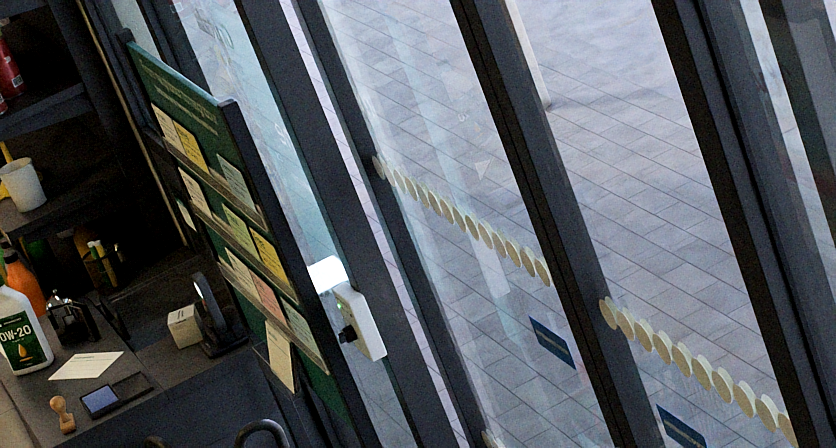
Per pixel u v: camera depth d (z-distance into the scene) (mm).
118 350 4824
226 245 4240
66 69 5299
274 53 3484
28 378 4860
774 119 1924
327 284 4749
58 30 5357
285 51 3490
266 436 4658
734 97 1897
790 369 2008
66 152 5593
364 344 3659
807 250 1972
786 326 1984
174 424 4573
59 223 5230
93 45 5125
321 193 3576
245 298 4334
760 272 1964
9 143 5846
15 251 5274
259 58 3510
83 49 5119
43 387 4784
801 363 2001
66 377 4783
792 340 1991
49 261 5498
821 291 1989
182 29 4328
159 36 4314
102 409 4534
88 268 5130
